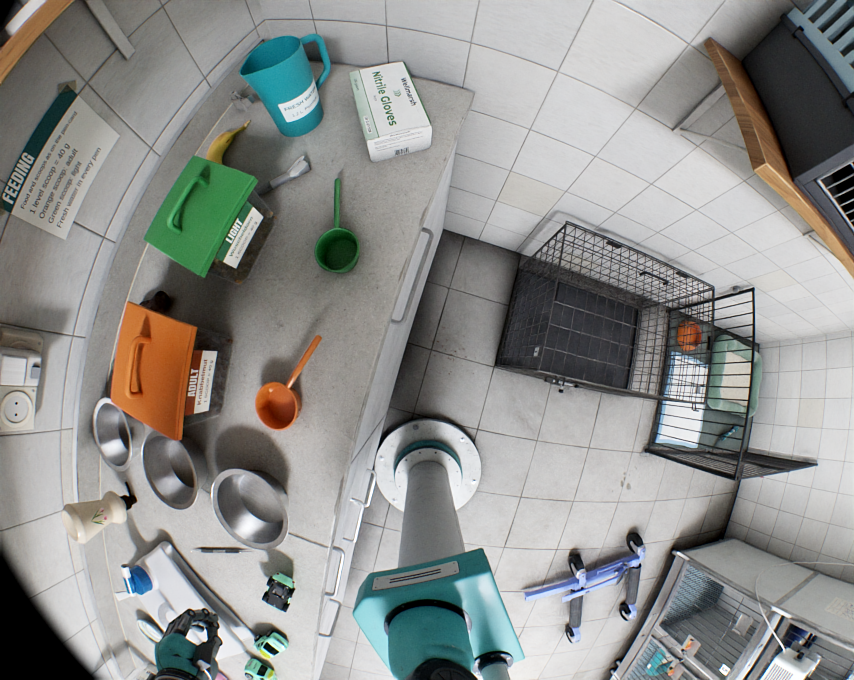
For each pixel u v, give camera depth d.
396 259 0.473
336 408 0.403
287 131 0.471
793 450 1.125
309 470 0.371
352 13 0.453
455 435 1.205
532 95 0.606
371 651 0.833
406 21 0.470
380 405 0.831
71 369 0.220
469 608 0.342
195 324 0.382
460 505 1.128
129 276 0.350
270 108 0.404
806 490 0.899
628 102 0.537
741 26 0.266
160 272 0.382
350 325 0.437
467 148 0.854
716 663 0.472
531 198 1.022
